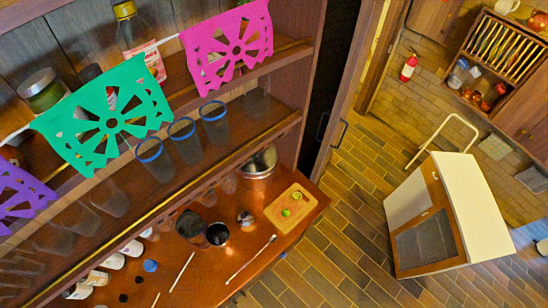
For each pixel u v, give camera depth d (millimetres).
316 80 1152
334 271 1523
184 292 679
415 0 1360
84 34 301
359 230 1731
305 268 1546
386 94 2343
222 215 884
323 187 2000
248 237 829
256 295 1415
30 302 287
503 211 1646
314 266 1555
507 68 1110
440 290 1328
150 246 779
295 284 1468
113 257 640
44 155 282
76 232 437
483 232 810
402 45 1832
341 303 1362
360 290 1414
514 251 717
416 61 1757
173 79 408
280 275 1513
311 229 1748
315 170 1235
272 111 726
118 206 497
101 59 360
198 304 656
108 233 448
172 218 864
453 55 1463
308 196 926
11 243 365
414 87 1992
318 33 474
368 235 1698
